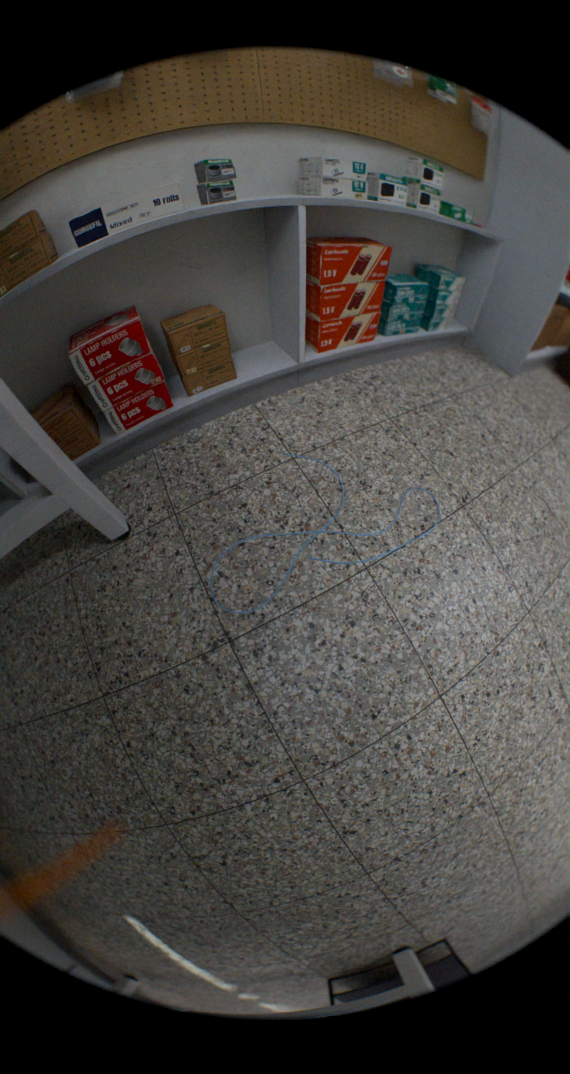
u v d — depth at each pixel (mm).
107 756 427
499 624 489
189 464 686
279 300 577
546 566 525
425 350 839
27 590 577
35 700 468
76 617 548
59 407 500
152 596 562
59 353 470
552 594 496
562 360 793
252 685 487
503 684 438
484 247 485
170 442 720
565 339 769
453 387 771
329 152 255
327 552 579
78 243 247
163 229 352
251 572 572
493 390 773
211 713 468
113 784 401
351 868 308
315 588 552
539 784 310
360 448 678
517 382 801
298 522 609
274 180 317
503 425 705
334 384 777
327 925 222
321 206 402
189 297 524
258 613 540
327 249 430
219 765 426
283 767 421
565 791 270
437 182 272
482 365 833
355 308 598
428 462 655
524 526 571
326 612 533
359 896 265
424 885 251
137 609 552
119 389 523
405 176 289
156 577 577
